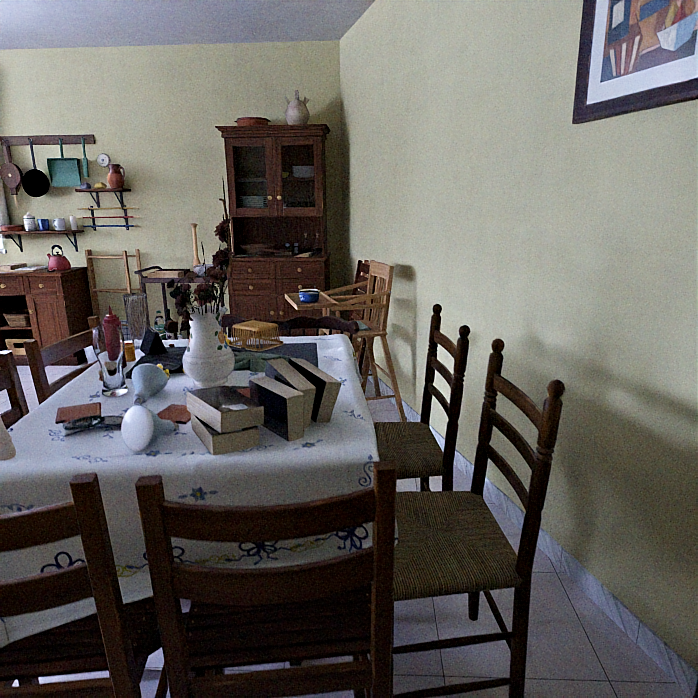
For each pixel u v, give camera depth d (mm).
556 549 1934
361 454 1141
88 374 1709
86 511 825
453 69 2384
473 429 2494
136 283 4598
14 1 3176
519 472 2148
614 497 1645
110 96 4198
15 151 4345
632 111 1431
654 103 1352
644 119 1417
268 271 4069
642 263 1465
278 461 1125
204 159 4295
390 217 3304
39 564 1130
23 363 4456
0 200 4356
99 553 853
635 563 1585
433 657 1556
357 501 848
